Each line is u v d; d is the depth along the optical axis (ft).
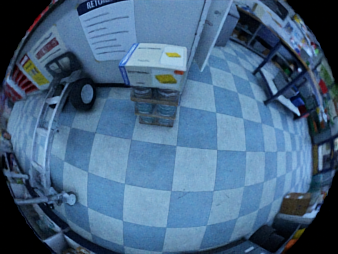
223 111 2.583
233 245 1.160
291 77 5.593
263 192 1.892
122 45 1.277
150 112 1.790
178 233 1.513
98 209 1.514
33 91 1.988
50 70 1.207
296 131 2.920
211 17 1.271
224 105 2.653
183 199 1.827
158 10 0.731
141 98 1.351
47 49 0.669
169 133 2.259
